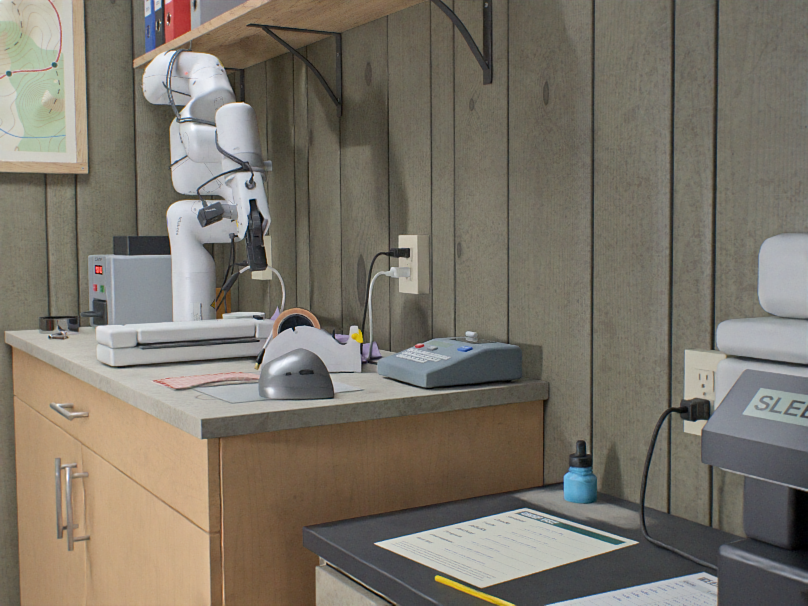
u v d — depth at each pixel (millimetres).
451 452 1640
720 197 1387
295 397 1545
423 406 1590
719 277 1395
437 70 1977
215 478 1436
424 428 1611
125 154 2840
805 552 777
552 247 1699
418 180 2053
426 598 1157
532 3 1718
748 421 726
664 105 1469
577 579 1210
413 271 2030
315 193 2458
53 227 2750
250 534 1466
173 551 1577
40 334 2602
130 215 2856
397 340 2150
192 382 1697
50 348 2280
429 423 1615
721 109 1380
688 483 1459
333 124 2363
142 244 2623
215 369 1907
